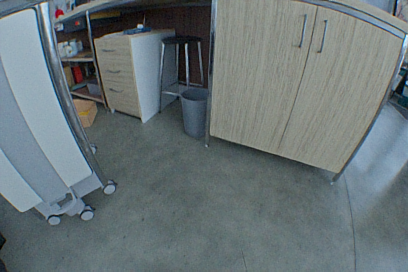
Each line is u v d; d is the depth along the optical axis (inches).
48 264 16.53
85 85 64.77
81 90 61.44
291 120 30.34
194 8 47.25
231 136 38.61
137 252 22.25
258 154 42.01
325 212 27.93
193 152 41.92
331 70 22.22
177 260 21.93
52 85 13.15
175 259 22.04
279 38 23.42
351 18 16.24
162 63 46.96
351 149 27.13
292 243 23.73
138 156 39.86
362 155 41.68
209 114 37.69
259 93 30.31
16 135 11.30
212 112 37.15
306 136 30.59
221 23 25.79
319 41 20.76
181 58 59.98
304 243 23.41
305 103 27.35
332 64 21.64
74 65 69.23
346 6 15.63
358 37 17.20
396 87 96.91
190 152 41.88
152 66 47.23
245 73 29.32
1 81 8.45
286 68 25.66
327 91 24.33
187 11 48.66
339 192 31.54
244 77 29.83
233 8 23.49
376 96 20.03
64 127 16.02
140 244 23.43
